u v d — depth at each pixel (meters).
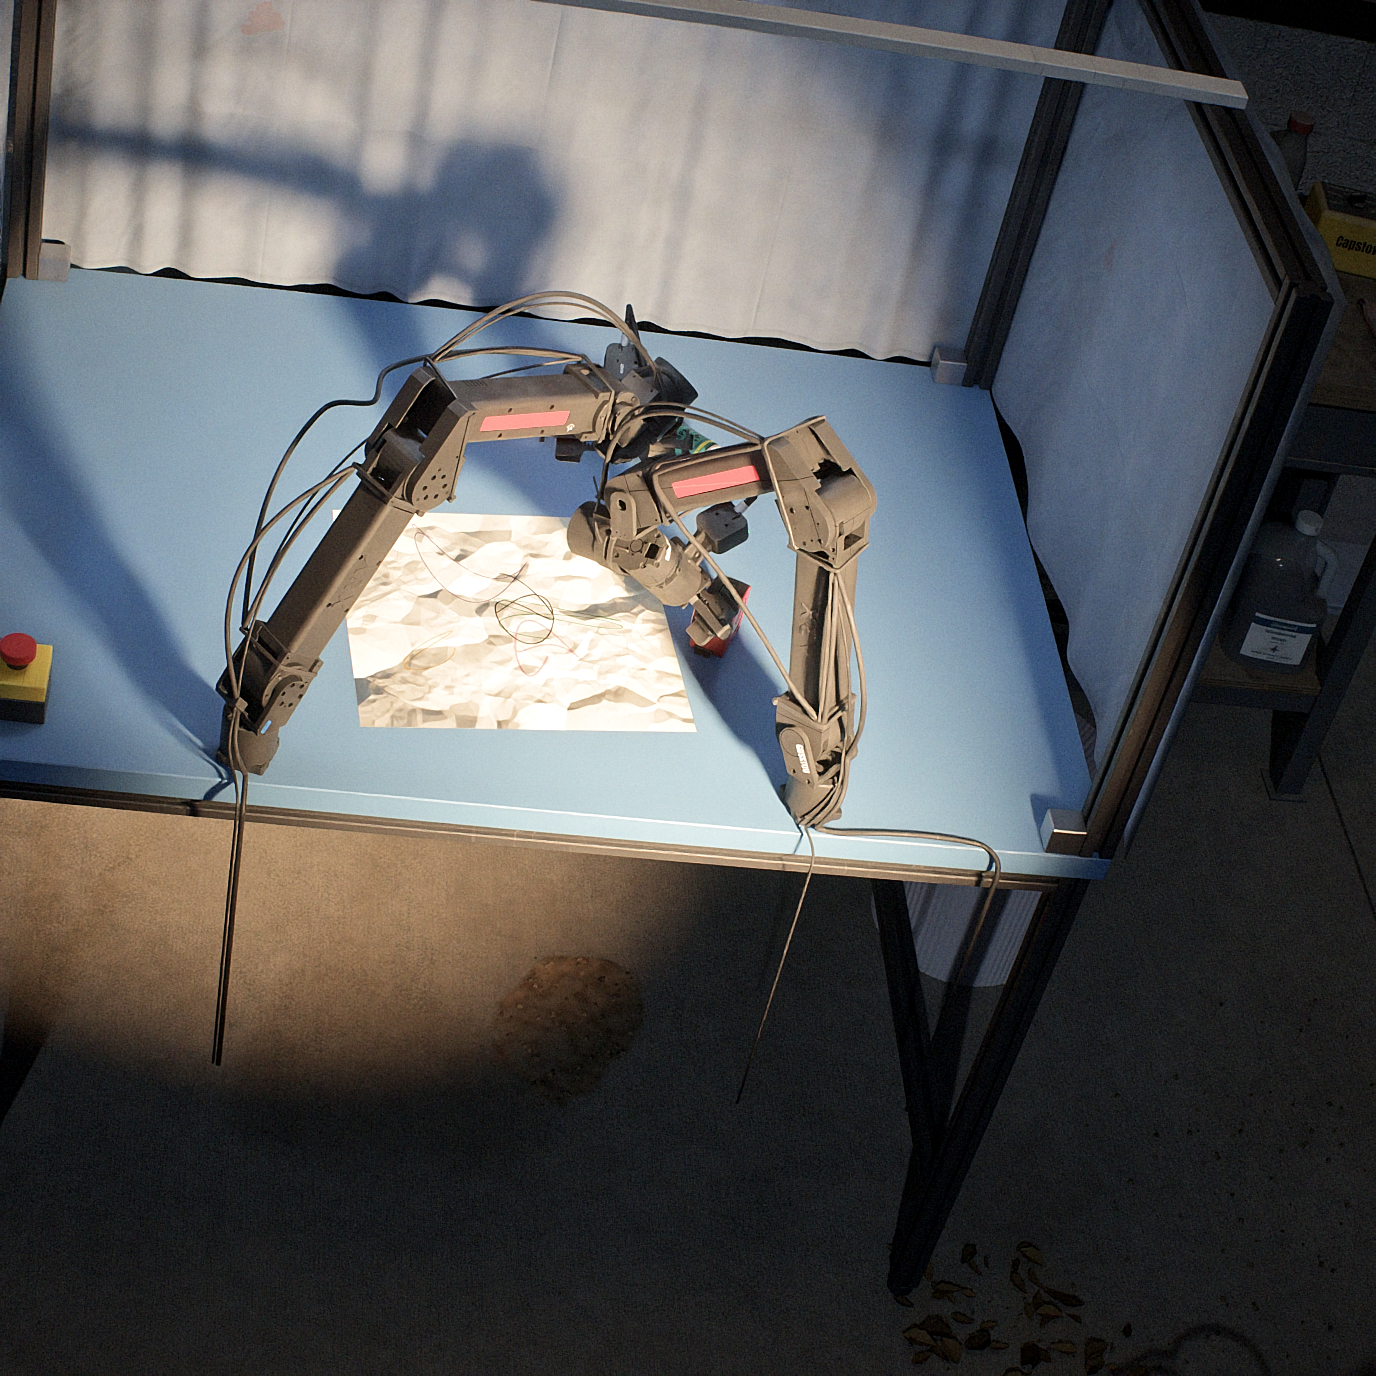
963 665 3.097
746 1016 3.762
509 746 2.845
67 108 3.232
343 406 3.253
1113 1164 3.674
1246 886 4.171
